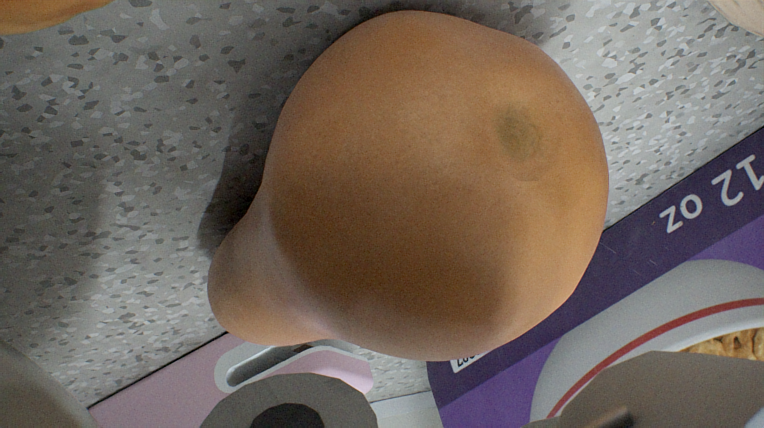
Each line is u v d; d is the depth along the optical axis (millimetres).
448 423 377
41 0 103
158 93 212
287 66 217
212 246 274
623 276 335
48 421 160
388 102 179
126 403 335
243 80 217
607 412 90
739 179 312
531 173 184
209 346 325
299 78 222
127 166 231
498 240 178
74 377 320
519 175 182
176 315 304
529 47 199
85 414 182
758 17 224
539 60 196
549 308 194
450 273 177
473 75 185
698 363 96
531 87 190
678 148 306
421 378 421
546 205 184
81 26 189
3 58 190
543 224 183
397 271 177
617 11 235
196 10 194
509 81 189
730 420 80
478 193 176
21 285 263
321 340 321
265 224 200
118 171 232
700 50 261
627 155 301
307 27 208
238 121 229
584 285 345
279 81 221
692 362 97
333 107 182
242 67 213
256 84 219
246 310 241
